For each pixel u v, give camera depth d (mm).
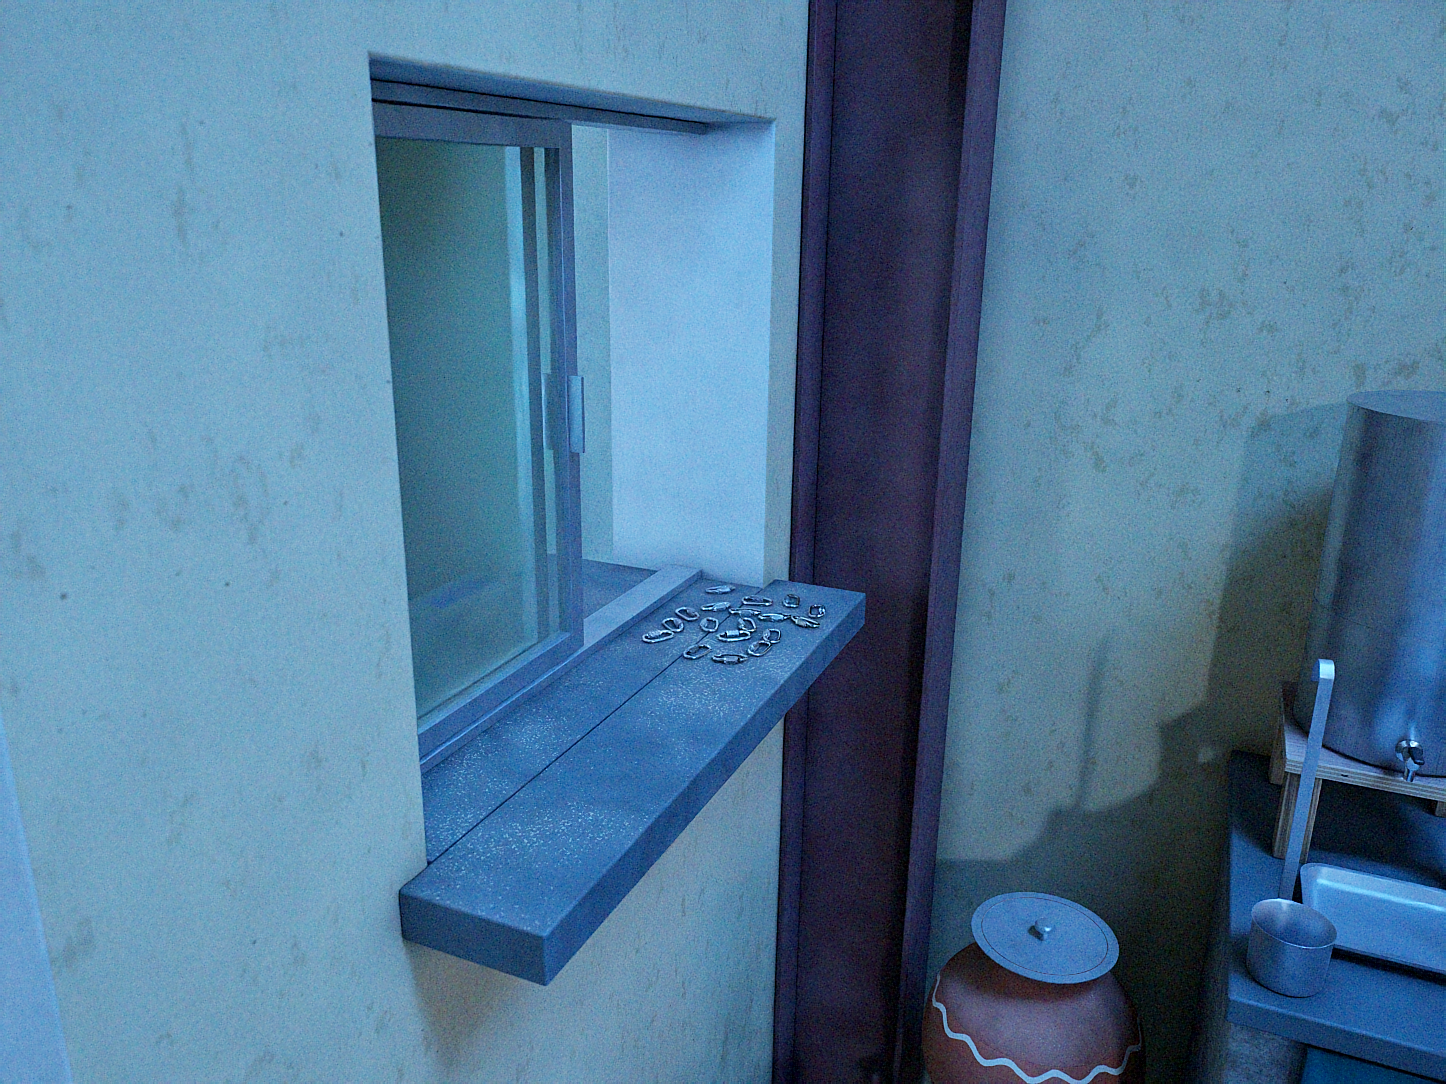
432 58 755
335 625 742
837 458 1576
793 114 1363
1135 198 1411
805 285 1454
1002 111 1446
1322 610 1262
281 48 637
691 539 1514
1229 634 1506
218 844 673
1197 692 1544
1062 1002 1395
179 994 661
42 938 576
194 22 583
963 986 1459
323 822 757
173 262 591
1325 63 1293
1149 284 1431
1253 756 1521
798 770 1704
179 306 598
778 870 1719
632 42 992
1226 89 1340
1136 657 1565
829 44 1410
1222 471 1455
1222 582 1492
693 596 1451
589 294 1760
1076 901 1700
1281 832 1278
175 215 588
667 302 1435
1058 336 1492
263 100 630
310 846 748
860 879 1747
